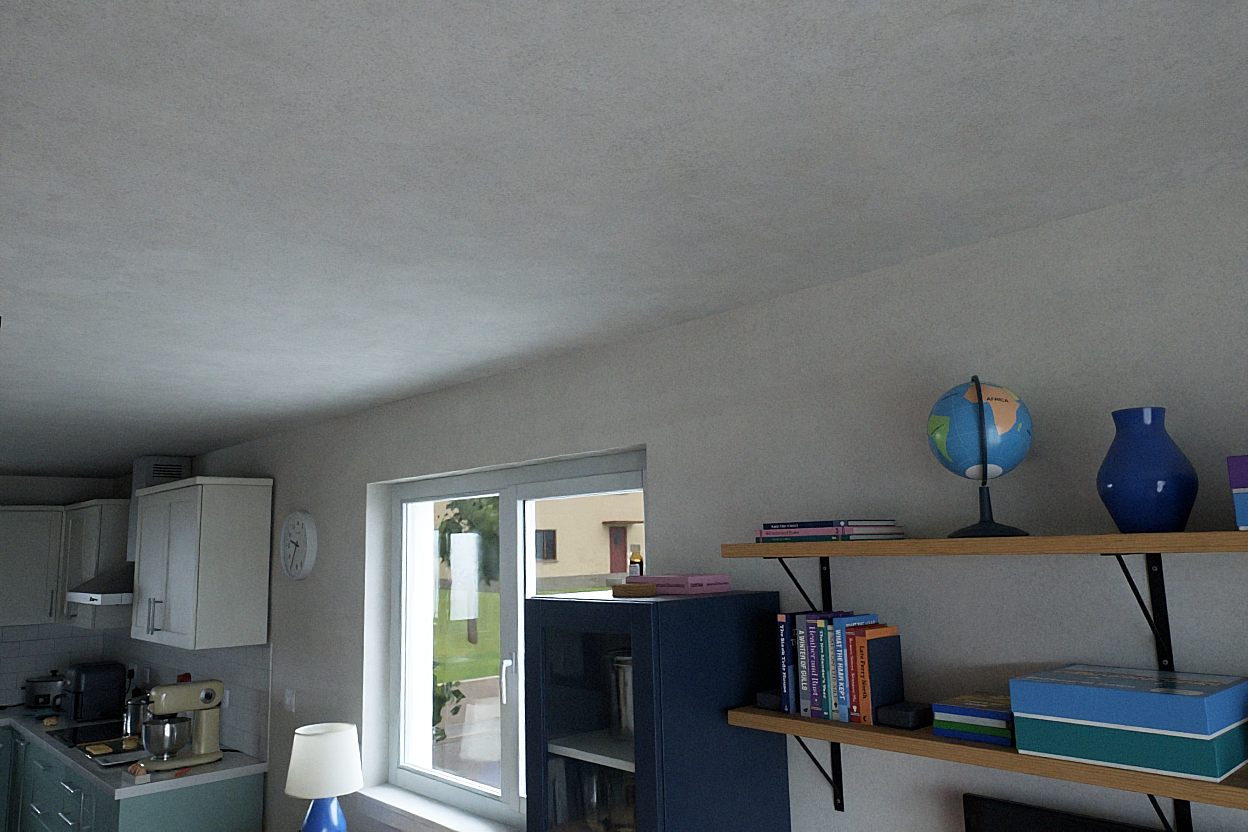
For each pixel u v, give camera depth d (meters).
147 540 4.553
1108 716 1.296
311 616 3.854
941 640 1.753
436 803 3.176
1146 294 1.534
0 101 1.132
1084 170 1.433
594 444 2.571
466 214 1.553
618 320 2.307
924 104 1.201
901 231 1.695
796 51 1.064
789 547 1.734
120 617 5.323
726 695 1.866
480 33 1.010
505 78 1.108
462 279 1.925
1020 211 1.606
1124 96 1.194
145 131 1.221
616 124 1.236
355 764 3.137
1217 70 1.132
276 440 4.302
